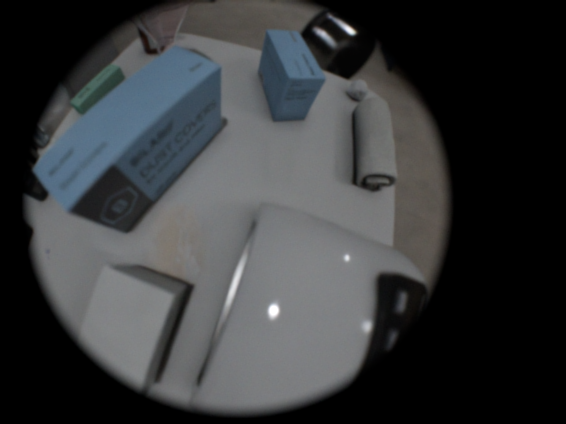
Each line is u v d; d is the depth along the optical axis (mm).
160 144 170
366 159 229
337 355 103
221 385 104
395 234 1051
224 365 108
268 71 260
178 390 163
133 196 180
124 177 153
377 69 1583
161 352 159
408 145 1293
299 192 242
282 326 110
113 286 135
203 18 1601
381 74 1562
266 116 277
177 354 175
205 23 1568
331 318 111
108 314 128
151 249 206
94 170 129
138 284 138
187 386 165
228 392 102
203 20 1586
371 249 144
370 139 234
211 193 232
